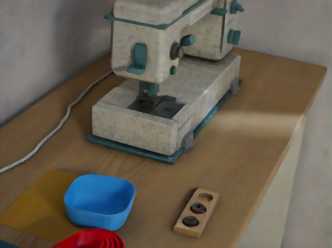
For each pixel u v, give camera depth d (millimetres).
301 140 1649
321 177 1720
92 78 1391
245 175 1072
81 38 1440
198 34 1299
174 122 1076
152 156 1097
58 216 936
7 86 1205
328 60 1568
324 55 1567
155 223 937
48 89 1357
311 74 1492
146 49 1032
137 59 1036
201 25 1287
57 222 922
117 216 879
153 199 993
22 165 1056
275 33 1596
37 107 1251
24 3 1187
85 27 1445
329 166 1695
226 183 1046
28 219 923
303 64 1546
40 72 1308
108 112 1104
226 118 1257
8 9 1143
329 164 1693
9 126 1174
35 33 1252
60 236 893
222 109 1292
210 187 1033
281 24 1579
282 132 1219
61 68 1388
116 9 1022
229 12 1285
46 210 947
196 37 1303
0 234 886
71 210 883
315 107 1639
